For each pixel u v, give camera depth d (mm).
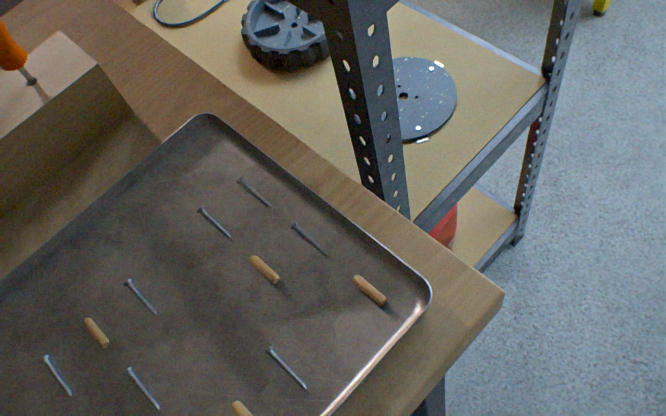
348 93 555
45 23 685
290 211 500
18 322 491
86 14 681
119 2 1211
